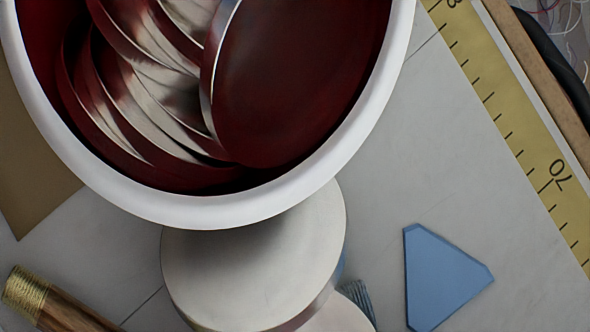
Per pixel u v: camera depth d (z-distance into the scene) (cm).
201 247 78.6
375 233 82.2
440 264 81.6
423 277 81.6
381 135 82.4
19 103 82.3
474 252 82.1
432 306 81.6
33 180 82.2
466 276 81.6
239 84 69.5
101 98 72.7
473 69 82.5
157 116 72.6
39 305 79.8
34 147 82.3
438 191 82.3
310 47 71.6
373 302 82.0
